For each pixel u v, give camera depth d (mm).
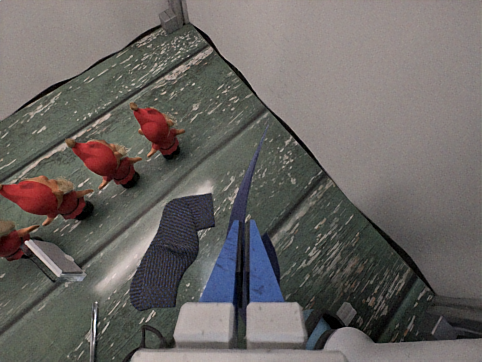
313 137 503
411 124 303
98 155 362
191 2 601
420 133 298
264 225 472
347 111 384
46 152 503
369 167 403
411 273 455
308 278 442
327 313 237
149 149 518
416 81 272
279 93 508
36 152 502
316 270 447
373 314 426
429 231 386
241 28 503
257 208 484
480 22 204
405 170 345
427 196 344
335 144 449
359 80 337
